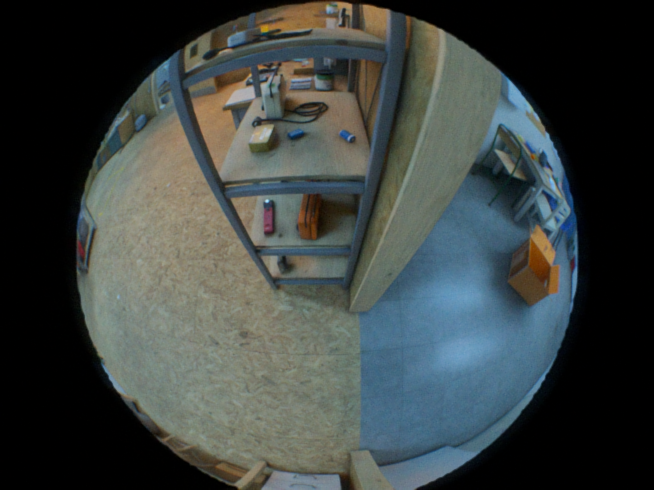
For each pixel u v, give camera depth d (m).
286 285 1.429
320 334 1.307
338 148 0.649
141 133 2.628
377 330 1.316
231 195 0.618
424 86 0.241
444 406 1.064
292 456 0.928
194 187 1.784
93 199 2.023
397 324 1.329
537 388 0.539
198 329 1.285
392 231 0.533
